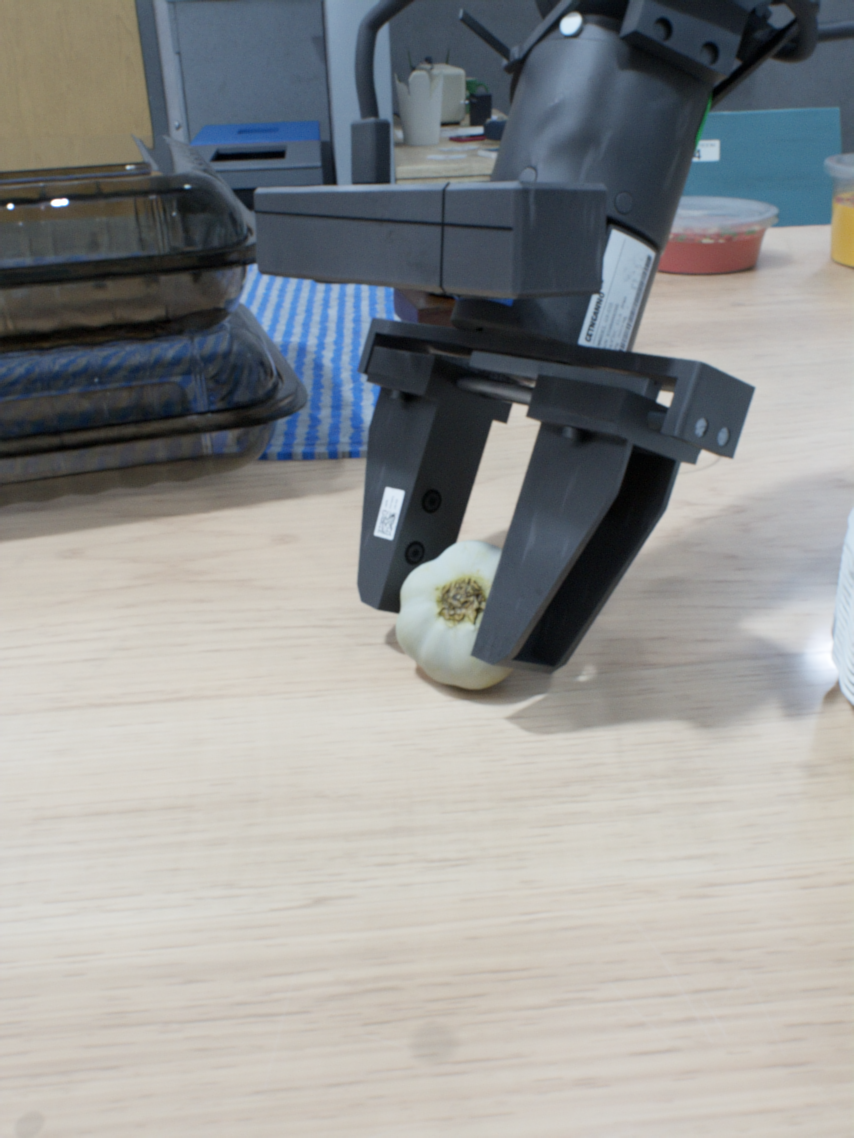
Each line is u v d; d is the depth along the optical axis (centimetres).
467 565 35.3
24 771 32.6
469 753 32.7
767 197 132.7
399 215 28.7
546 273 26.2
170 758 32.9
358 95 31.1
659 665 36.7
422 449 36.3
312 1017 24.5
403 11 371.0
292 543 45.6
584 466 30.9
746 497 48.4
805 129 130.7
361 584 37.5
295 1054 23.6
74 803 31.2
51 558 45.0
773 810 30.1
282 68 326.3
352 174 32.0
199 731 34.1
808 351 67.0
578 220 26.4
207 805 31.0
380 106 234.8
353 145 31.7
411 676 36.5
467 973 25.4
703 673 36.2
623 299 32.6
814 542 44.3
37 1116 22.5
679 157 32.7
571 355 31.9
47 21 362.0
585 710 34.5
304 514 48.1
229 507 49.0
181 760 32.8
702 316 74.7
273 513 48.3
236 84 327.1
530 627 31.6
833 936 26.1
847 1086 22.6
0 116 373.3
